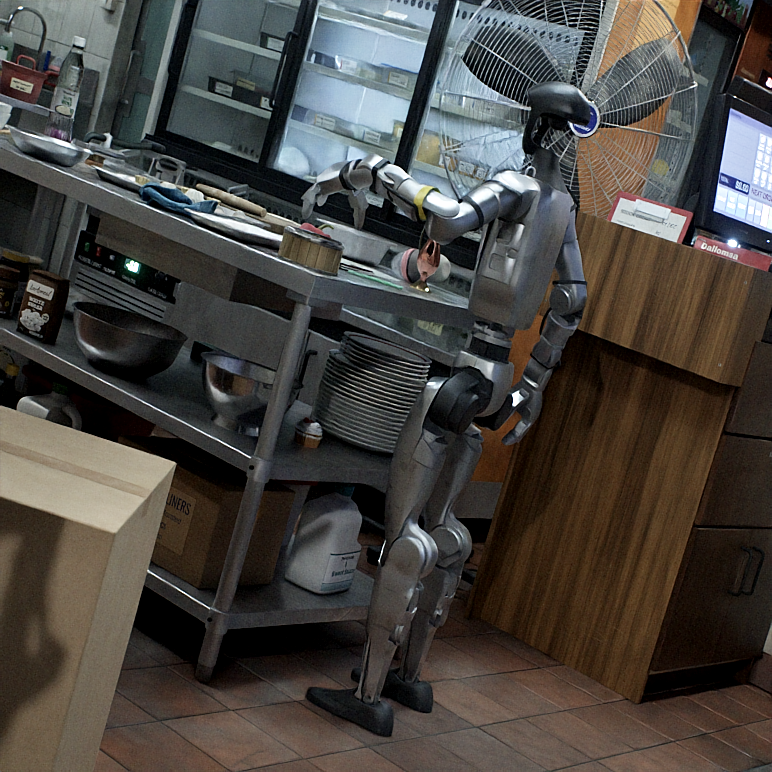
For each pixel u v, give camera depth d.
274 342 5.368
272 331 5.377
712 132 4.041
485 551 4.279
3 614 2.066
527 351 5.114
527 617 4.253
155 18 7.179
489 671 3.889
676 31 4.435
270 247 3.308
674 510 4.007
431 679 3.676
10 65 4.323
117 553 2.124
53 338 3.647
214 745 2.884
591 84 4.489
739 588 4.218
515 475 4.267
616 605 4.091
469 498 5.102
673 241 3.918
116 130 7.275
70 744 2.207
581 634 4.148
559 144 4.402
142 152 6.092
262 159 5.776
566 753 3.484
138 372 3.521
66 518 2.048
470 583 4.610
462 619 4.276
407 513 3.174
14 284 3.764
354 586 3.682
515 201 3.044
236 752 2.886
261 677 3.317
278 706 3.181
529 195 3.064
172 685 3.109
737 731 4.102
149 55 7.188
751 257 3.949
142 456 2.519
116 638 2.400
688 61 4.423
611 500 4.120
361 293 3.145
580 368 4.203
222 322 5.525
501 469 5.210
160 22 7.157
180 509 3.308
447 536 3.376
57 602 2.062
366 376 3.527
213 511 3.254
